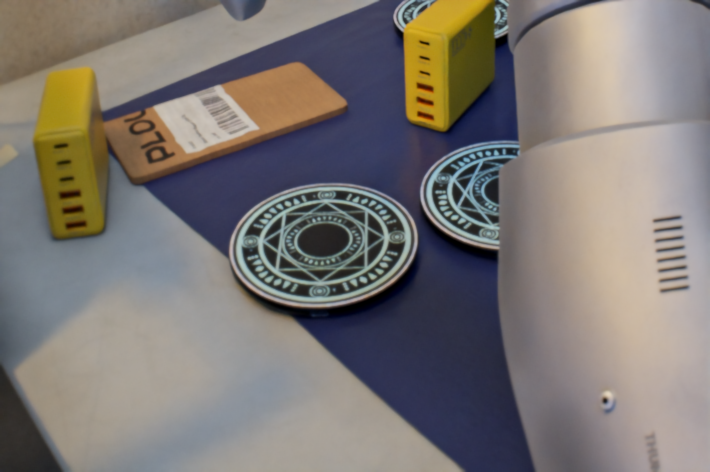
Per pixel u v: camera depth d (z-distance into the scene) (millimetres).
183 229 493
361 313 427
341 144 566
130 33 734
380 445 356
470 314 423
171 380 391
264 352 407
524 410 204
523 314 208
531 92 229
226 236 484
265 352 407
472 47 582
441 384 383
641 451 181
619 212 199
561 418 195
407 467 345
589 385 191
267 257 454
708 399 178
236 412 374
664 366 184
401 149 558
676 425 179
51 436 359
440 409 370
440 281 446
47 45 685
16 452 335
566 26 223
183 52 692
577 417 192
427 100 571
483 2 591
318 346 410
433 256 463
